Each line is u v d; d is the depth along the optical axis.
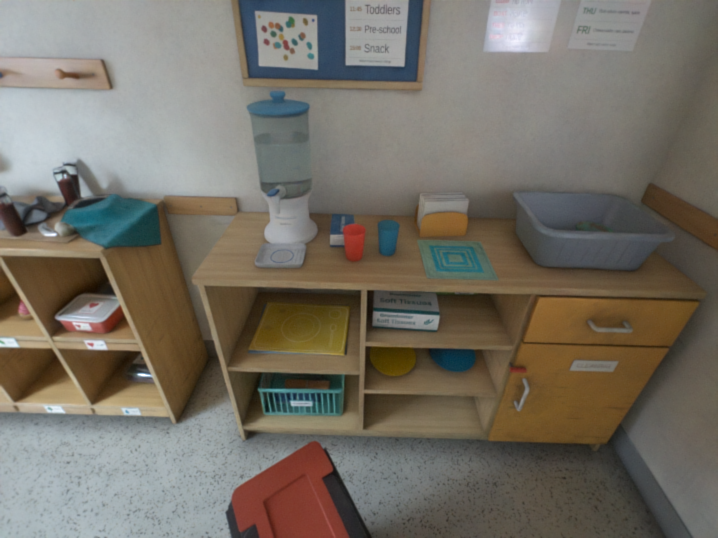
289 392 1.322
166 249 1.355
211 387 1.610
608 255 1.007
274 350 1.250
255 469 1.316
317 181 1.280
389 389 1.239
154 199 1.307
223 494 1.244
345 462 1.343
